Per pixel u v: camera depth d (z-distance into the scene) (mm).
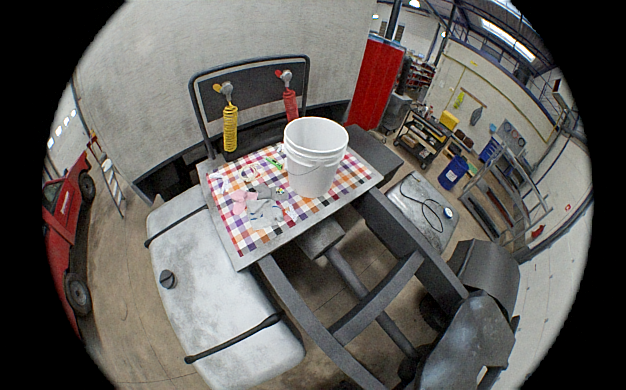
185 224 805
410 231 946
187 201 891
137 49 229
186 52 484
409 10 7192
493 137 3436
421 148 3003
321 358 1150
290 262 1699
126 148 562
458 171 2309
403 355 1155
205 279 666
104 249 1094
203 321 543
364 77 1789
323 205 953
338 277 1664
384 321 911
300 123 837
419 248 907
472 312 481
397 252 1100
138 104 474
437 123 2418
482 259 915
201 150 2503
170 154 873
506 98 2271
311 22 749
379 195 1076
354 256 1817
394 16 3011
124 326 662
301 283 1587
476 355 320
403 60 1884
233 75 714
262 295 721
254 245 773
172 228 773
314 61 1059
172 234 753
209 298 617
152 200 991
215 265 717
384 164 1455
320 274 1664
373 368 1084
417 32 8612
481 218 2296
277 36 740
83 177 1011
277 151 1149
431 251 878
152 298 1101
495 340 334
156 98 550
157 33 254
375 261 1803
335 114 1952
